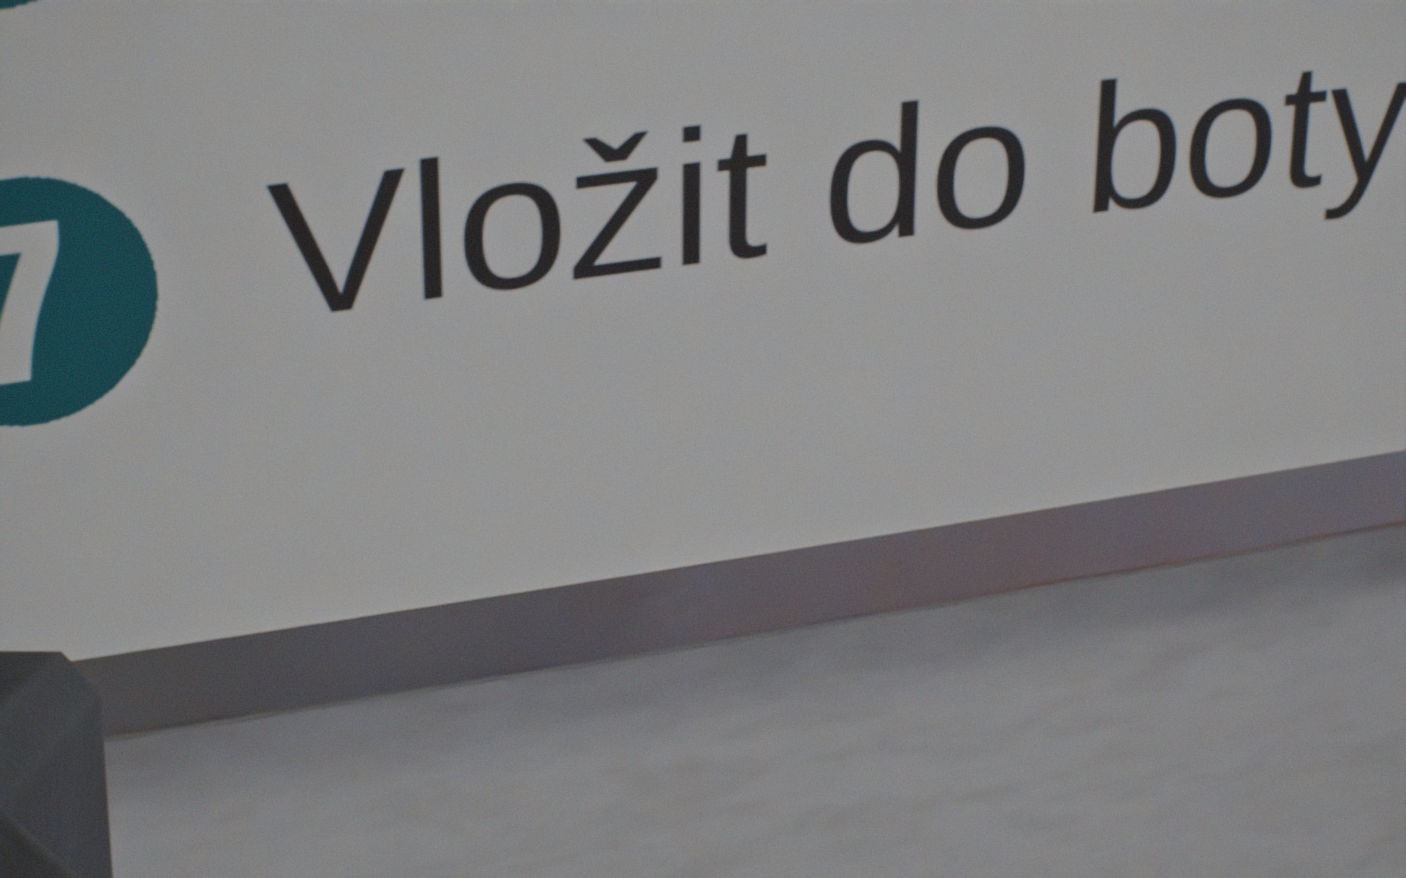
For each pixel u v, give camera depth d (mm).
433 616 353
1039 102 349
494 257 336
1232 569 404
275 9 316
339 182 327
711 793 393
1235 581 405
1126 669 405
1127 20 348
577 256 339
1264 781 421
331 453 340
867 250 350
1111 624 401
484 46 325
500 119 329
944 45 342
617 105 333
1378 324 376
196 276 326
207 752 368
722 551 361
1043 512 373
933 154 347
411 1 321
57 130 315
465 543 350
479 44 325
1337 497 386
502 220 335
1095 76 349
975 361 360
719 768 392
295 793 374
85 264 322
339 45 320
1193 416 373
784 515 361
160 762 367
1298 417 378
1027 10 343
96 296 324
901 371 358
